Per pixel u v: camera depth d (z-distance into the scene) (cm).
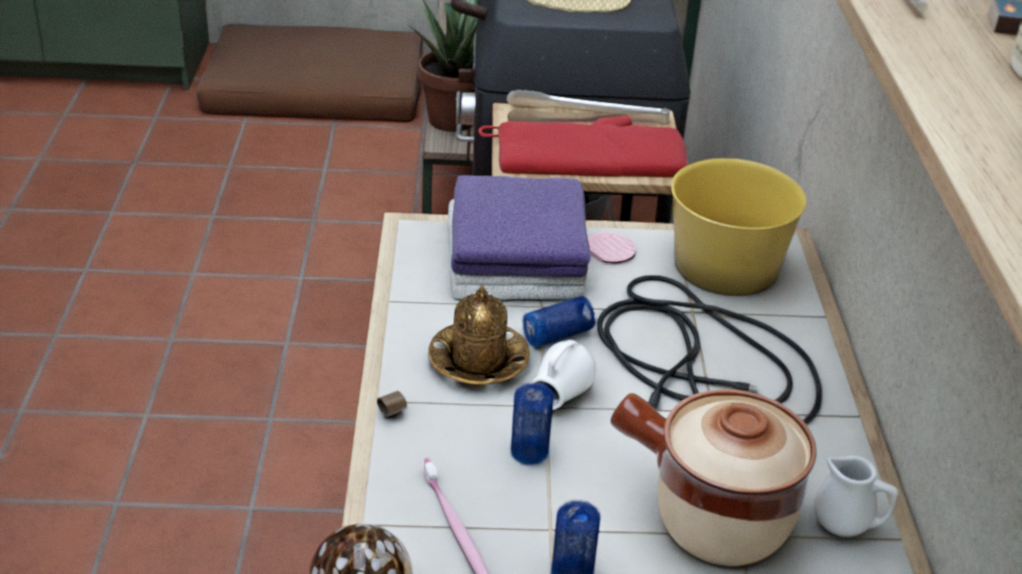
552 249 167.1
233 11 397.4
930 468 138.6
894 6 104.0
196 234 315.6
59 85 375.1
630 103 216.5
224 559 231.2
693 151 294.2
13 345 277.1
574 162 196.5
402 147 355.9
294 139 356.4
